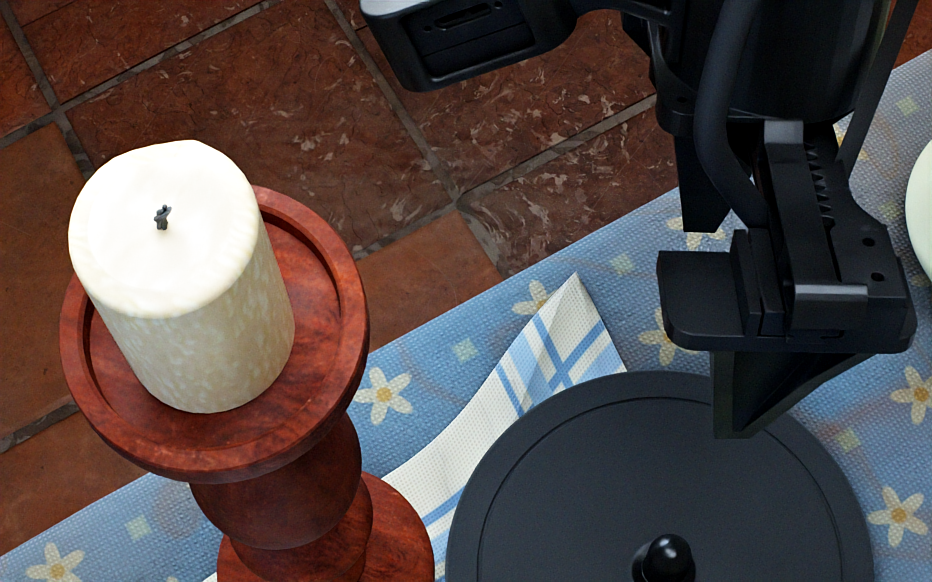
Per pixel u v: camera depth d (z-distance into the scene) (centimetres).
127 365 39.2
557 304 63.6
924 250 61.5
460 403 62.4
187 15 173.7
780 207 40.0
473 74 41.4
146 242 34.0
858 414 61.6
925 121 66.4
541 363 62.6
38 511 153.1
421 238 162.6
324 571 52.1
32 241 164.1
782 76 40.9
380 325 159.2
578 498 59.9
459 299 160.0
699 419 61.1
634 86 168.3
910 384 62.0
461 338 63.4
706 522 59.5
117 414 38.5
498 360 63.0
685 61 42.2
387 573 58.3
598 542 59.3
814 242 39.1
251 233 33.9
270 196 40.2
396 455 61.7
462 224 163.1
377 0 40.9
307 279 39.9
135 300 33.4
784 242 39.3
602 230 65.3
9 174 167.1
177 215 34.3
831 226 41.0
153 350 35.1
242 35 172.4
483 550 59.2
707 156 39.5
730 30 37.8
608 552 59.1
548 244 161.9
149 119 168.9
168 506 61.2
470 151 166.1
